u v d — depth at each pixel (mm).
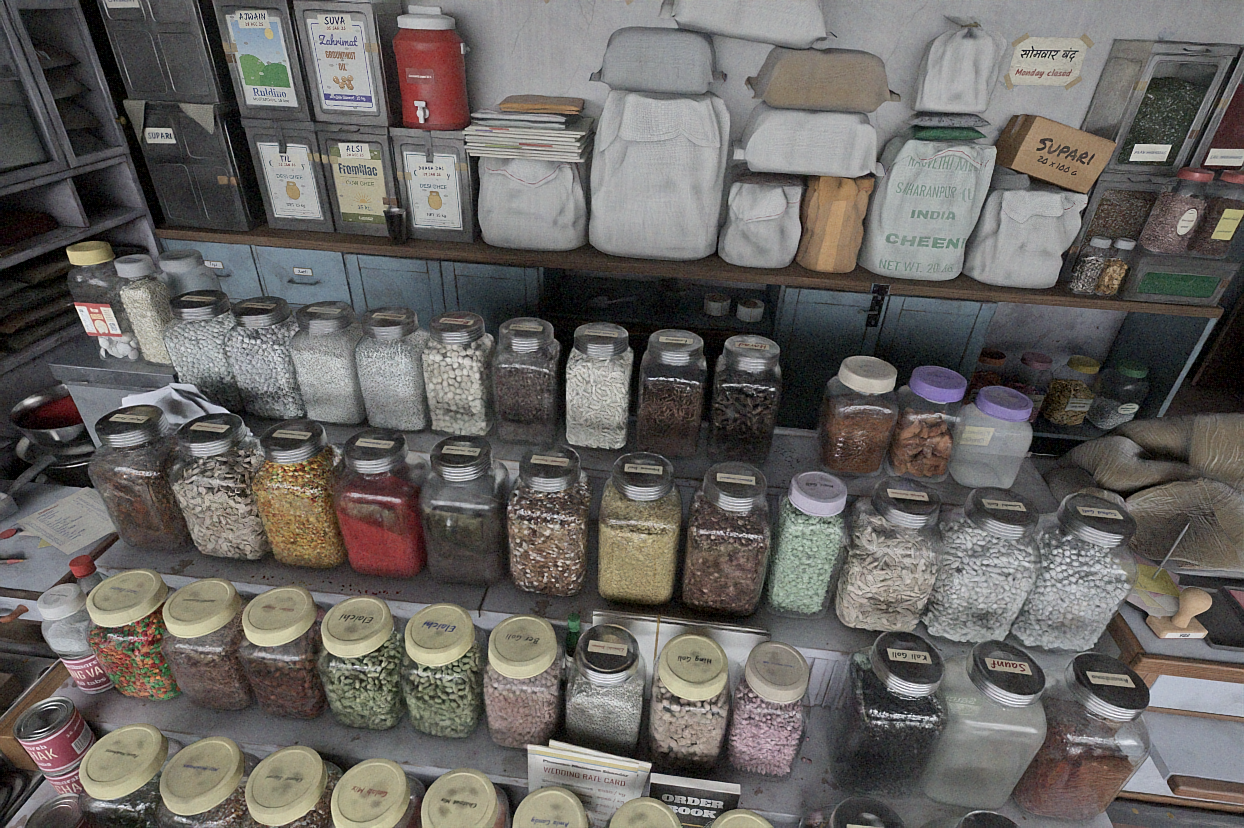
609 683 824
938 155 1982
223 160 2178
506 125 2058
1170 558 941
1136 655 865
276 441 925
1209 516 924
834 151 1958
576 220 2243
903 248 2087
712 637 902
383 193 2228
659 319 2283
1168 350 2223
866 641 937
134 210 2204
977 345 2170
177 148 2173
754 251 2168
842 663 938
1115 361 2489
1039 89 2111
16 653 1171
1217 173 1980
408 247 2225
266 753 929
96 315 1136
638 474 892
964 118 1966
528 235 2206
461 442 939
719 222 2445
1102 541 835
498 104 2196
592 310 2326
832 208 2090
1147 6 1969
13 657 1150
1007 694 766
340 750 905
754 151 1993
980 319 2123
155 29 1998
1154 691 899
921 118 1989
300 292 2361
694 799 829
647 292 2486
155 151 2187
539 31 2181
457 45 2015
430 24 1955
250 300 1101
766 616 969
